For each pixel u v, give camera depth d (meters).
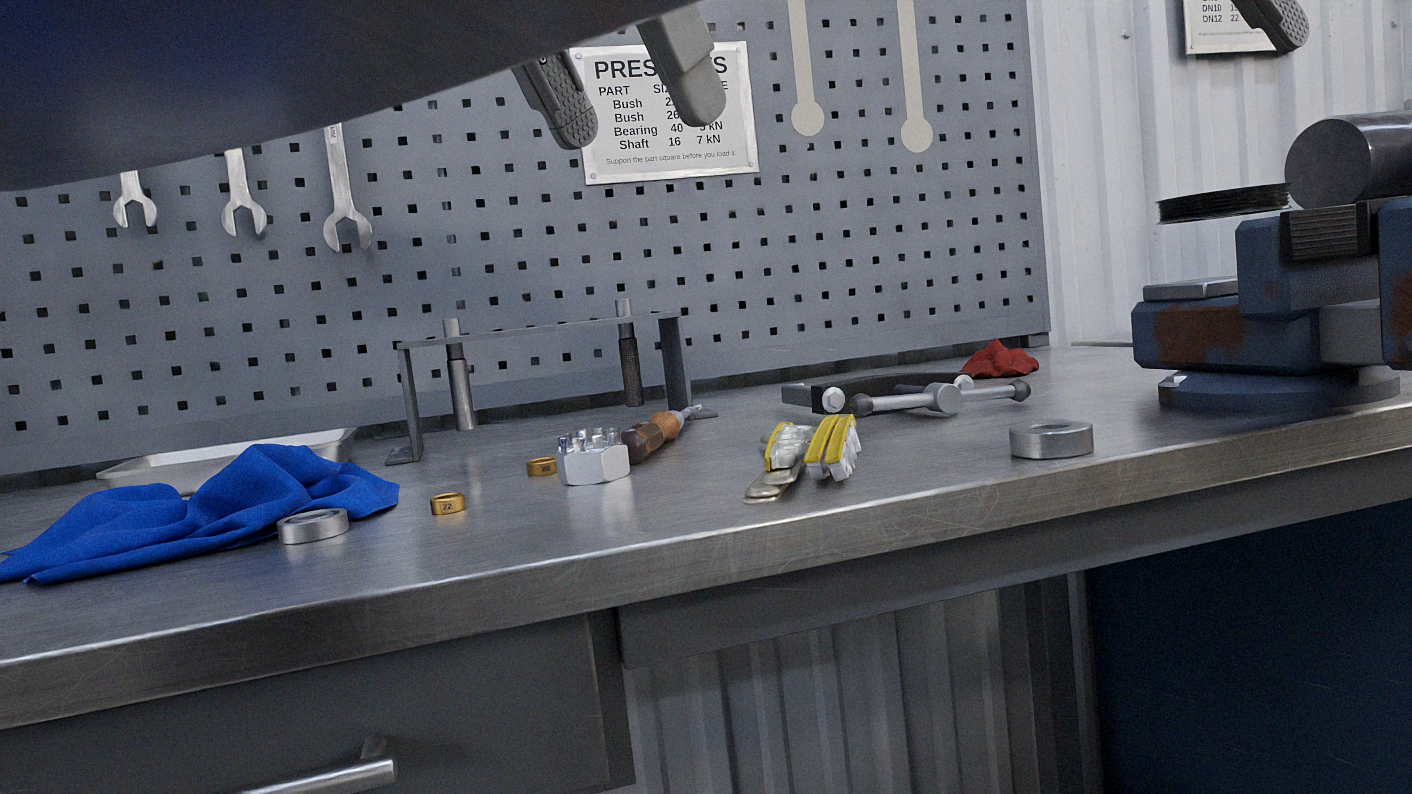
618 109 1.065
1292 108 1.392
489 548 0.465
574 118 0.479
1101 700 1.336
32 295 0.920
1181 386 0.648
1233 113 1.383
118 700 0.383
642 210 1.084
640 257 1.087
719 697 1.196
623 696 0.500
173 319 0.956
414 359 1.024
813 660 1.250
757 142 1.117
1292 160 1.157
